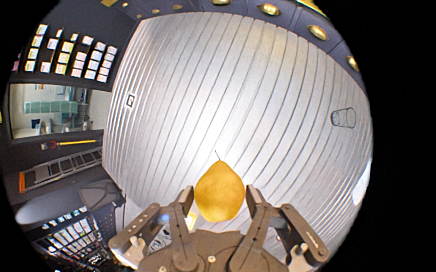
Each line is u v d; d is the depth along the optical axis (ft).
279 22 0.724
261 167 1.125
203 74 1.283
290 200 0.972
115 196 4.415
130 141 2.031
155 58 1.579
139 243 0.175
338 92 0.483
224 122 1.262
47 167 3.090
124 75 1.944
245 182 1.225
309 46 0.561
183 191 0.402
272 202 1.076
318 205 0.722
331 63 0.433
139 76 1.753
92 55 3.294
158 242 6.701
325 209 0.640
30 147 2.250
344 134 0.506
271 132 1.037
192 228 1.675
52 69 2.177
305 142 0.861
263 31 0.847
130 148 2.058
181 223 0.206
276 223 0.185
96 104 7.875
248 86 1.079
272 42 0.841
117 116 2.154
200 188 0.378
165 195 1.870
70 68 2.978
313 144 0.794
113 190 4.587
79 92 8.081
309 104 0.768
